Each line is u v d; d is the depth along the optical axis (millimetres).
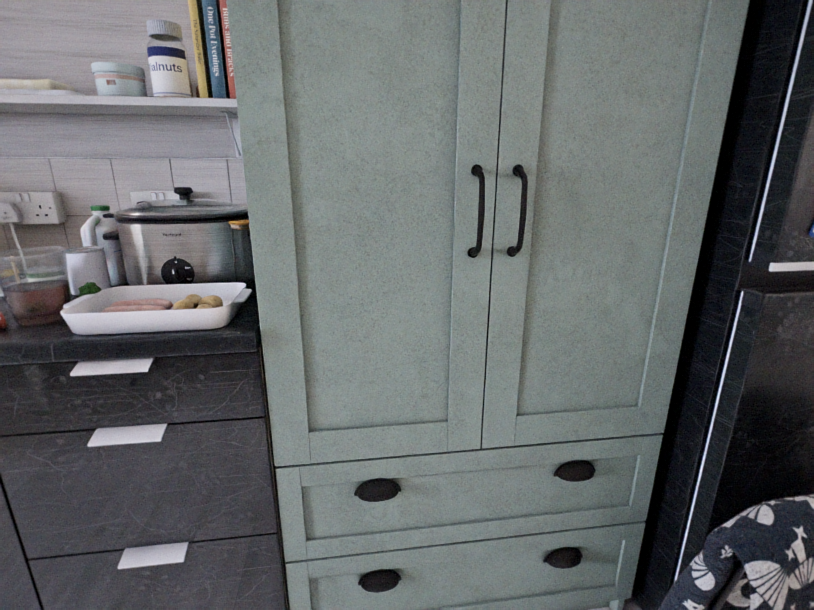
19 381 785
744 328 867
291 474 925
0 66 1125
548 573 1124
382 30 716
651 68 793
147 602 961
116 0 1118
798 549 692
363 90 738
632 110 811
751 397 886
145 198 1215
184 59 1077
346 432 914
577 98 791
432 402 931
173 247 986
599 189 846
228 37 1022
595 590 1155
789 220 781
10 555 882
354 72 728
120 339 779
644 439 1030
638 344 961
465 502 1021
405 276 842
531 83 765
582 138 813
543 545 1083
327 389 888
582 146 817
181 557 905
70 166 1205
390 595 1071
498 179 805
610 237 878
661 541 1127
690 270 916
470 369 912
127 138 1211
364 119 751
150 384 820
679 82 808
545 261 874
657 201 870
